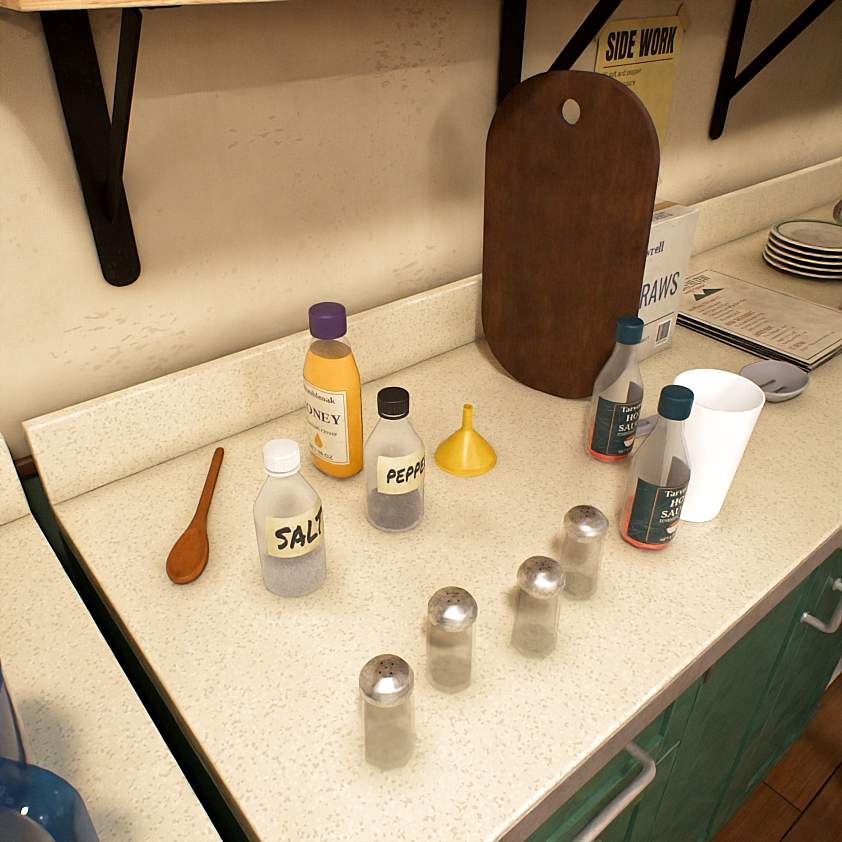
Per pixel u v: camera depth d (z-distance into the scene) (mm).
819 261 1312
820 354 1061
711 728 927
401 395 703
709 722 905
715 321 1152
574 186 846
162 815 515
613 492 823
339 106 862
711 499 760
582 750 559
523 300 957
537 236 903
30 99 661
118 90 603
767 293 1247
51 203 709
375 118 900
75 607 676
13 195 685
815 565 777
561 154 839
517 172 882
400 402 694
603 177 821
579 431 925
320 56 820
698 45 1246
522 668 622
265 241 875
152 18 696
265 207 856
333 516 785
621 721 582
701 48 1255
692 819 1116
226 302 877
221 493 817
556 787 539
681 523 779
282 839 502
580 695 600
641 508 713
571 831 693
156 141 746
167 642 643
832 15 1483
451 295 1055
